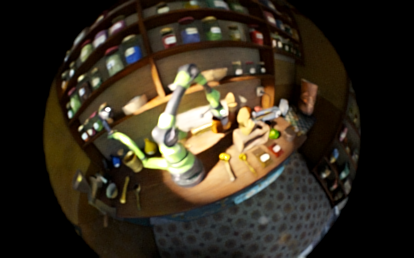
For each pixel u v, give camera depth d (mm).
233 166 498
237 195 594
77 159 308
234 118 739
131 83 482
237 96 780
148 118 663
